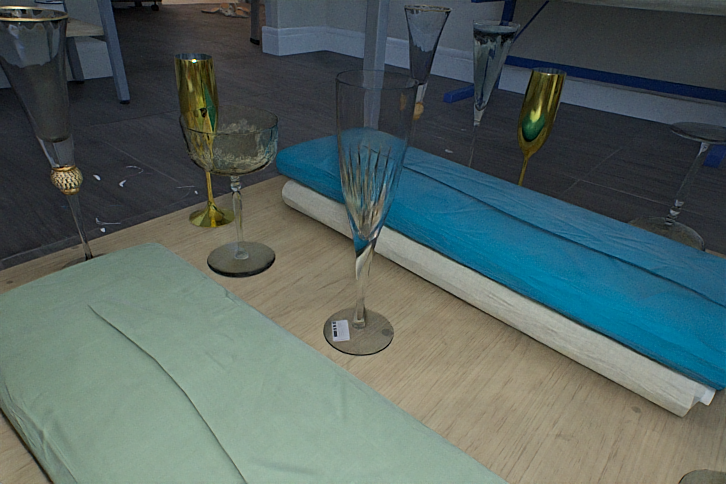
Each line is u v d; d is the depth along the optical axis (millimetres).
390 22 2727
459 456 347
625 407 456
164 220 702
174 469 322
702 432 439
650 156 1677
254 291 571
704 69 1916
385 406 380
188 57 621
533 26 2252
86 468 325
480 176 662
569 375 486
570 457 406
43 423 354
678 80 1979
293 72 2478
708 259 510
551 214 561
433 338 520
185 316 446
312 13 2915
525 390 465
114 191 1211
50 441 344
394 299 574
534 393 463
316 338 509
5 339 420
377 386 458
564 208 590
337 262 635
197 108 612
